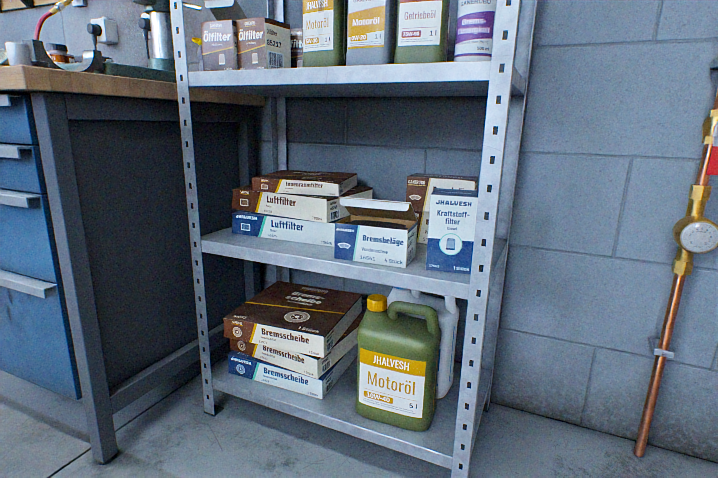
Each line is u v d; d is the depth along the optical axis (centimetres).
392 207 89.9
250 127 136.0
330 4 84.7
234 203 116.4
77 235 89.7
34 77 76.0
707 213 97.3
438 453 93.6
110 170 98.8
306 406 107.9
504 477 102.5
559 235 111.3
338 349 117.3
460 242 86.1
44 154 84.3
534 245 114.4
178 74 98.6
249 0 132.4
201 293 112.2
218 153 130.0
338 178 110.9
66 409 123.1
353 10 83.6
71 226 88.3
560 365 119.0
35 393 129.9
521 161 110.9
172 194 116.1
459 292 82.9
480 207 77.2
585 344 114.9
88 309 94.0
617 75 98.2
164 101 105.2
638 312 107.8
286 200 107.2
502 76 70.8
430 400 99.0
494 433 117.1
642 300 106.8
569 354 117.2
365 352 99.5
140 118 99.7
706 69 91.5
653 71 95.3
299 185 106.2
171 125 112.9
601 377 115.2
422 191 105.2
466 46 77.0
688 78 93.1
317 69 84.4
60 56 113.4
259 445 111.0
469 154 115.9
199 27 142.4
